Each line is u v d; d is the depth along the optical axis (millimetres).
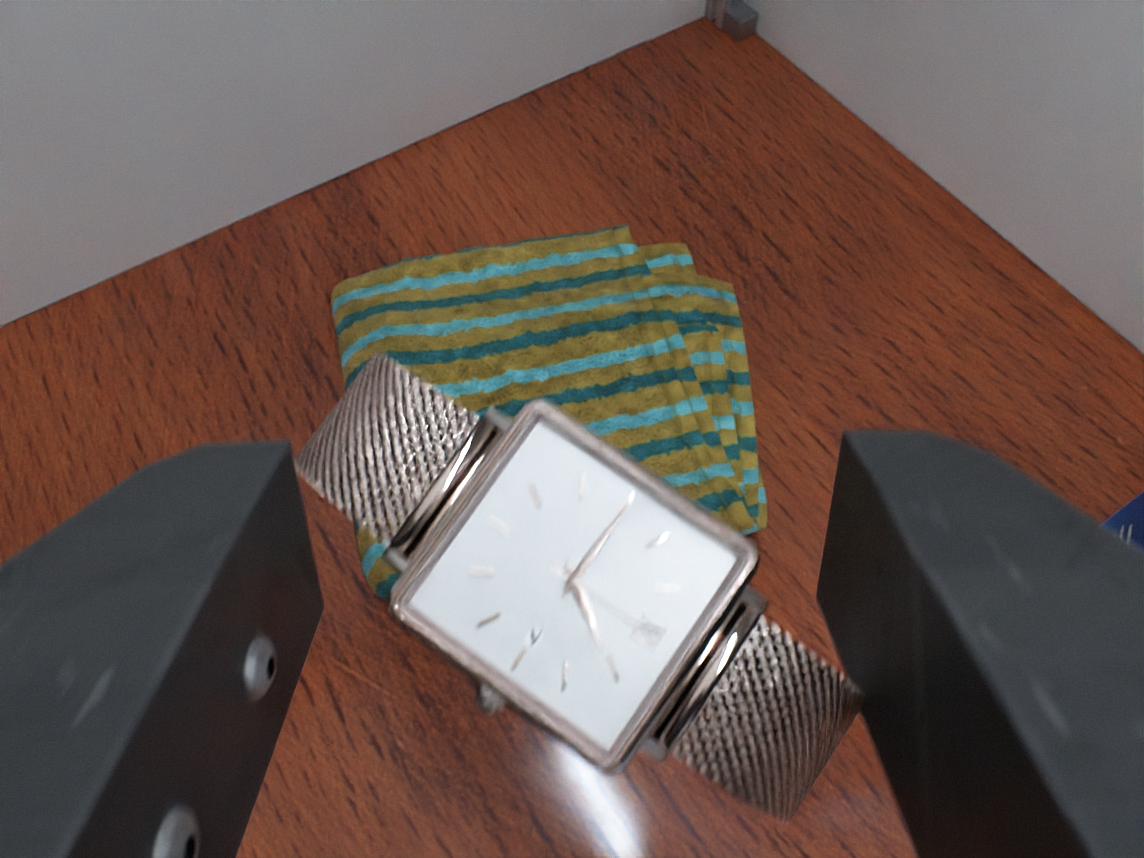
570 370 451
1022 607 72
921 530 81
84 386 492
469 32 545
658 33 638
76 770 58
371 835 370
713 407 447
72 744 60
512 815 372
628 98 606
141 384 492
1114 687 64
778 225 542
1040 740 60
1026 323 499
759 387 481
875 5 530
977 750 67
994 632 69
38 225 481
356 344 464
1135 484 445
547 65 602
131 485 90
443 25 531
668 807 373
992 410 470
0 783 58
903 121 556
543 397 443
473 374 451
